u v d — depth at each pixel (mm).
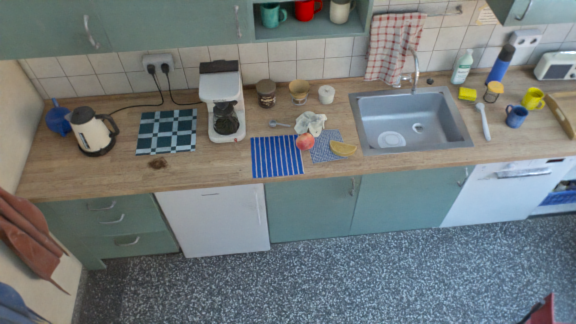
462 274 2705
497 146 2167
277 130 2232
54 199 2004
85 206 2124
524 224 2918
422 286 2659
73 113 2007
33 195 1992
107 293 2633
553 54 2362
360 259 2767
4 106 1975
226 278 2691
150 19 1641
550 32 2317
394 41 2153
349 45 2248
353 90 2411
